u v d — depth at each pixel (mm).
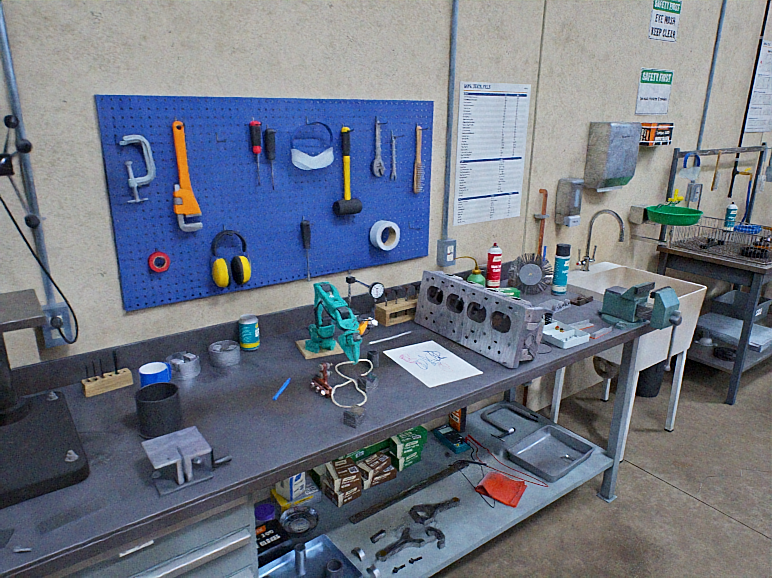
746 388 3645
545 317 2192
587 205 3118
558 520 2461
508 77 2516
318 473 2292
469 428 2753
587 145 2980
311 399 1654
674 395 3070
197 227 1797
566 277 2568
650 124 3147
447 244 2486
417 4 2140
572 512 2510
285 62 1893
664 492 2649
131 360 1810
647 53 3085
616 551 2293
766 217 4635
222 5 1730
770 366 3961
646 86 3153
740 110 3891
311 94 1978
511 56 2495
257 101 1847
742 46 3680
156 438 1317
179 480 1262
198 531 1310
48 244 1618
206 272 1893
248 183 1900
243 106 1824
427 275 2184
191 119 1739
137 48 1623
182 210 1751
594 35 2787
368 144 2143
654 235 3635
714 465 2854
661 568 2211
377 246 2244
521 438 2675
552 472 2423
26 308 1220
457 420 2686
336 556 1961
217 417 1553
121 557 1212
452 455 2539
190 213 1768
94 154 1628
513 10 2432
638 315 2200
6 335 1614
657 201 3549
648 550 2300
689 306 2803
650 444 3025
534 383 3259
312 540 1990
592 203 3141
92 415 1555
